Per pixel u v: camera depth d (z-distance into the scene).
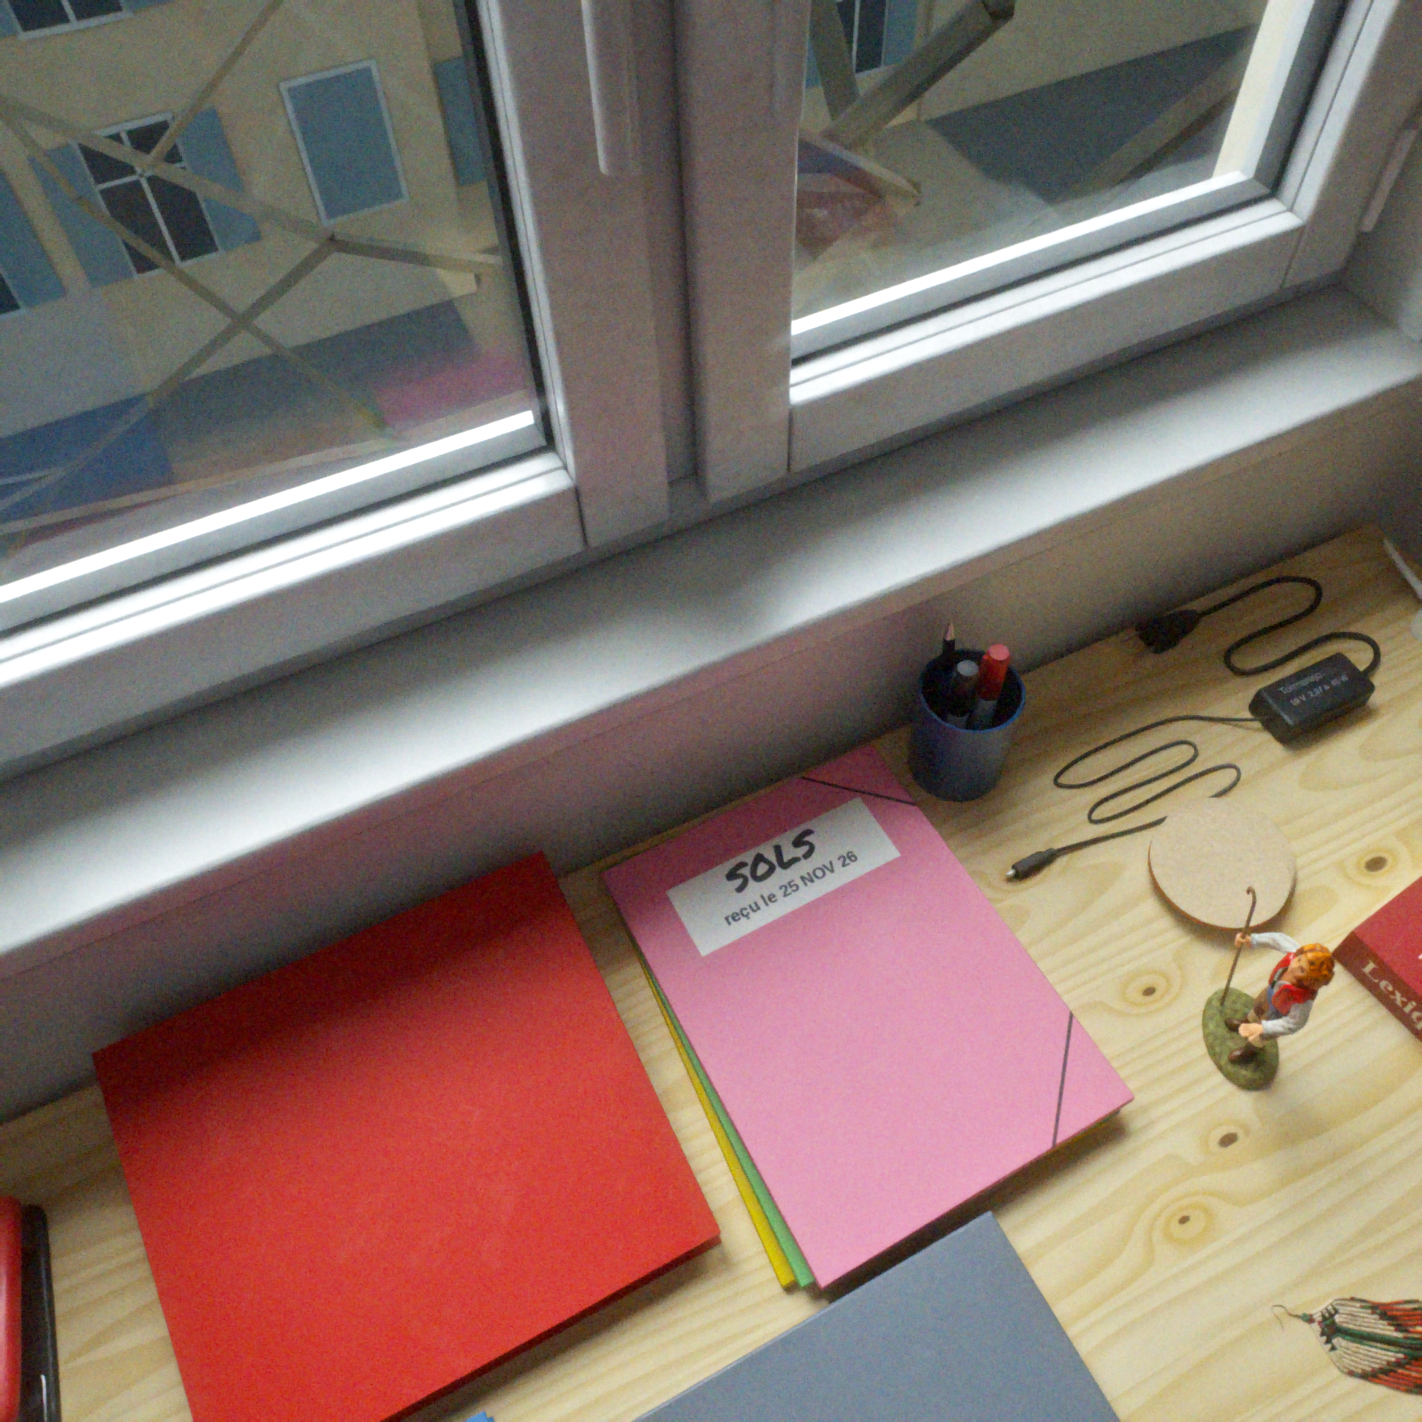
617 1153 0.787
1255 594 1.094
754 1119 0.808
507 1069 0.809
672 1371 0.748
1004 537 0.856
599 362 0.692
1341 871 0.934
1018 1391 0.717
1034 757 0.999
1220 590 1.097
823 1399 0.717
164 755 0.763
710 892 0.903
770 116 0.626
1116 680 1.042
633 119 0.593
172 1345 0.725
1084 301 0.848
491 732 0.768
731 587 0.834
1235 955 0.824
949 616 0.950
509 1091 0.802
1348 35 0.809
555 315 0.656
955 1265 0.757
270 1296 0.740
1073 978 0.888
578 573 0.844
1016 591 0.968
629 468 0.763
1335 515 1.131
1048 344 0.862
